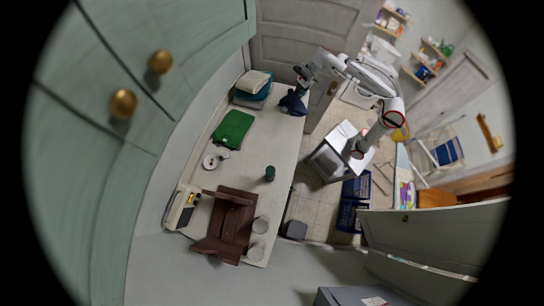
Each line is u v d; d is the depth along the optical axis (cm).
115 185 9.8
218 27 20.0
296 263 67.4
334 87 100.0
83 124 5.3
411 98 180.6
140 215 35.9
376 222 60.2
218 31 20.7
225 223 57.1
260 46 86.4
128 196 11.9
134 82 9.7
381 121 51.1
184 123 56.0
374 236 62.4
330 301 22.5
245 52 86.1
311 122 158.8
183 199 50.7
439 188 136.5
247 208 62.3
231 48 27.2
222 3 16.6
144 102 12.2
